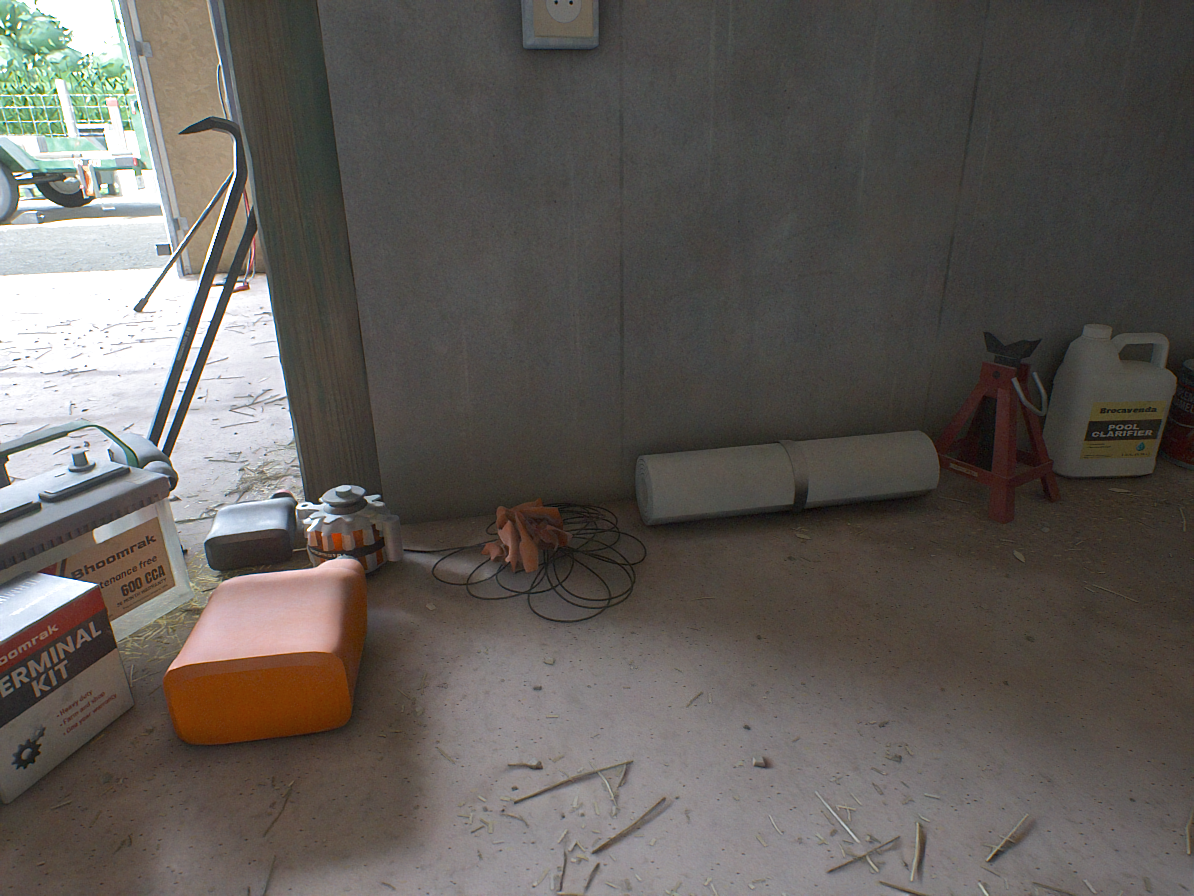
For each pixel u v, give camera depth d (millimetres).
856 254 1355
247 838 755
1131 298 1514
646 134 1206
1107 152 1386
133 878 716
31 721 811
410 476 1330
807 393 1437
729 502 1296
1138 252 1478
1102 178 1403
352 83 1095
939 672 970
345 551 1147
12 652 784
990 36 1264
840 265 1357
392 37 1085
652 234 1265
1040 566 1200
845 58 1228
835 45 1217
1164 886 693
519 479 1376
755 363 1391
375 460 1371
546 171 1194
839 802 785
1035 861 718
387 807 787
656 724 892
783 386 1421
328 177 1188
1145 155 1405
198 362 1332
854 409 1472
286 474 1568
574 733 880
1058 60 1304
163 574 1097
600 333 1309
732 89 1208
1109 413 1438
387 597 1146
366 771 832
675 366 1360
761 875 709
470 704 928
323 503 1196
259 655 841
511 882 706
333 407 1320
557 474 1389
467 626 1075
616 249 1262
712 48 1180
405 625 1080
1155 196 1441
